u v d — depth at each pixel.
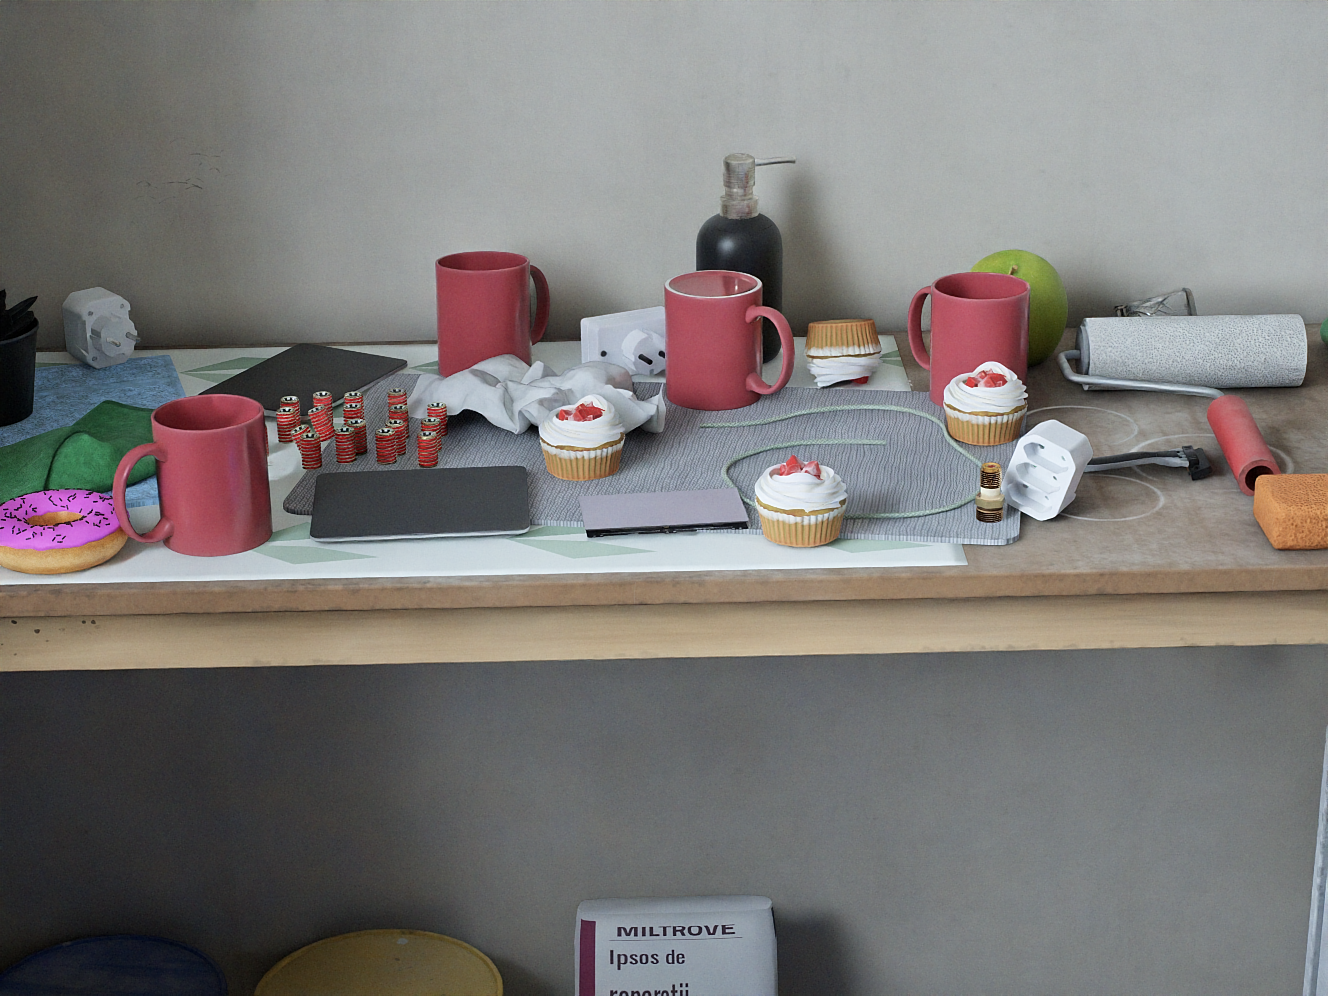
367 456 2.061
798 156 2.310
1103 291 2.361
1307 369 2.242
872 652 1.903
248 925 2.581
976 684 2.501
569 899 2.578
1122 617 1.896
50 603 1.832
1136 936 2.606
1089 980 2.623
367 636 1.890
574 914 2.584
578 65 2.276
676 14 2.262
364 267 2.339
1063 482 1.906
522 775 2.527
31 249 2.327
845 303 2.360
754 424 2.113
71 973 2.488
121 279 2.338
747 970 2.433
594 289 2.351
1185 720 2.519
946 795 2.544
